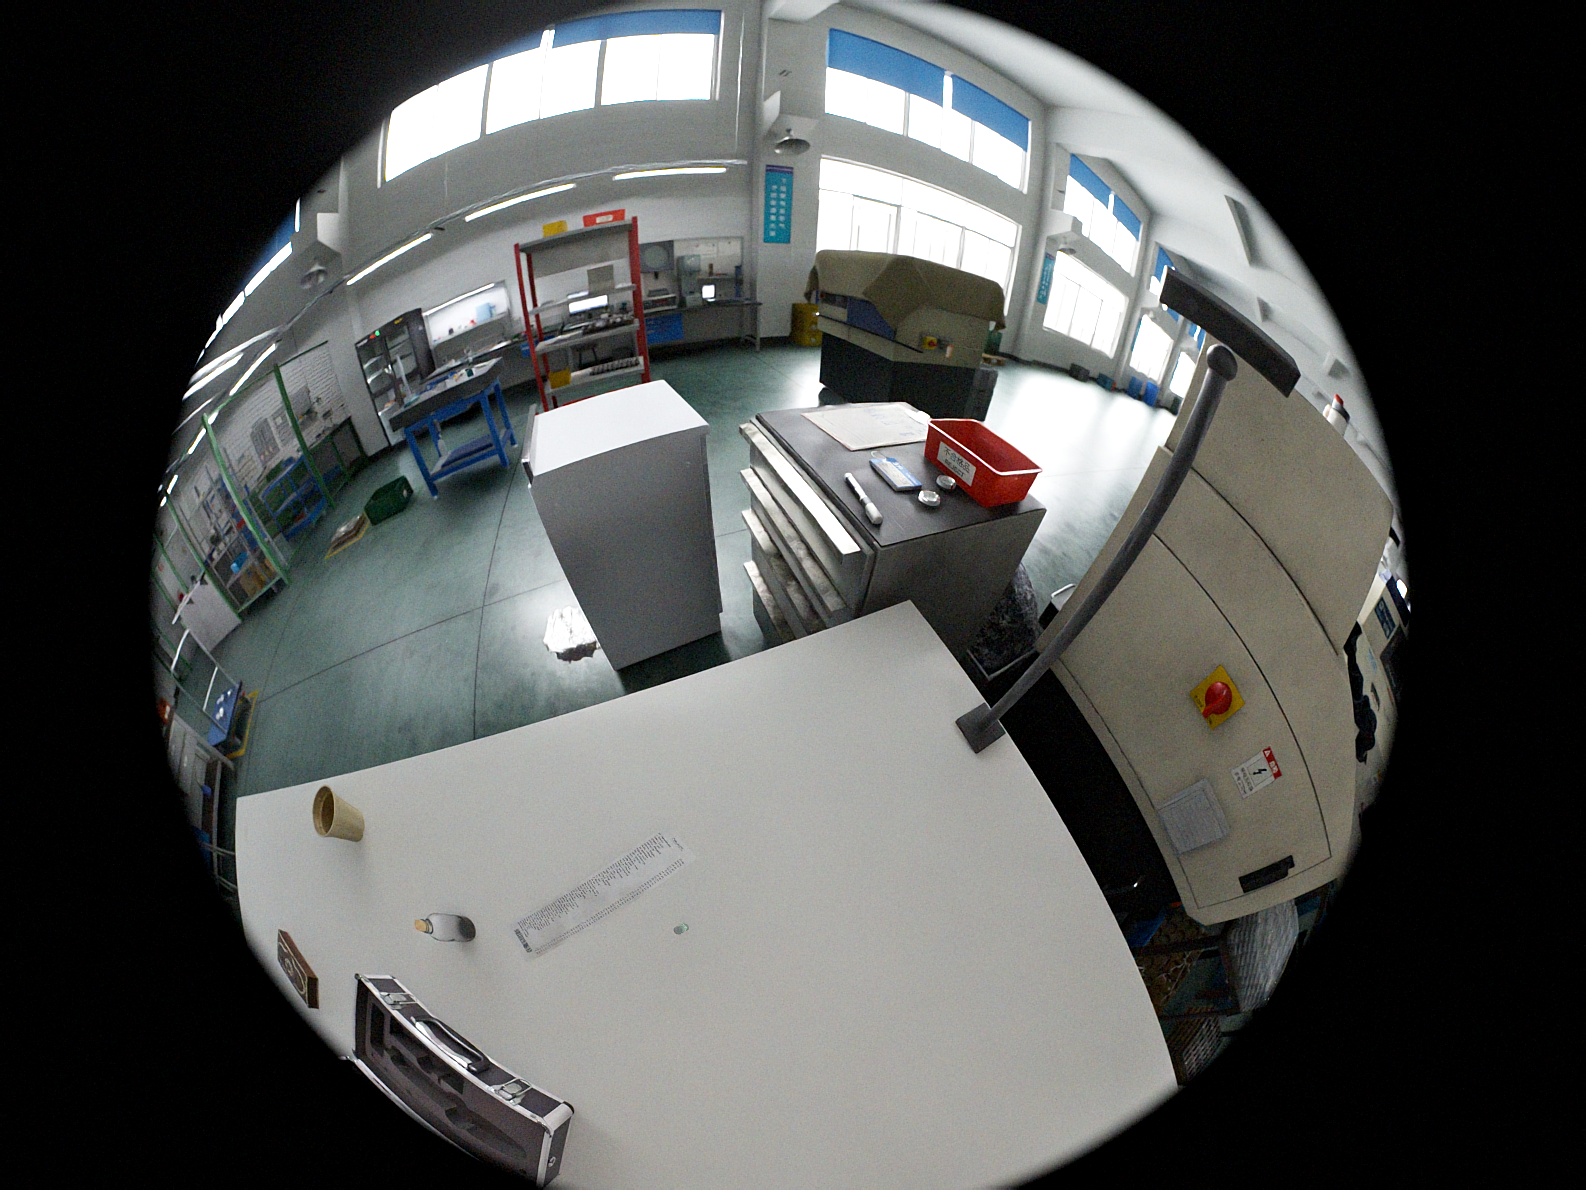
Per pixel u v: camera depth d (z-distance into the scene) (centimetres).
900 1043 23.2
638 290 199.5
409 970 18.7
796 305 452.1
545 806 41.9
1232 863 24.2
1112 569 26.1
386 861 29.3
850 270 215.5
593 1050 20.3
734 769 47.8
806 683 56.4
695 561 124.9
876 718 53.0
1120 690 57.4
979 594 88.3
